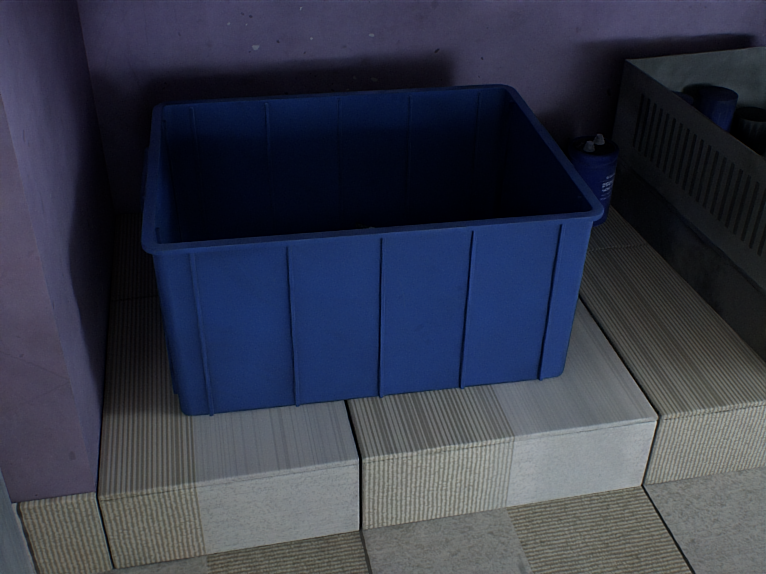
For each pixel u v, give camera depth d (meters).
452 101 1.070
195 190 1.072
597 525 0.914
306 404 0.905
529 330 0.898
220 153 1.052
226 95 1.147
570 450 0.901
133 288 1.065
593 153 1.150
